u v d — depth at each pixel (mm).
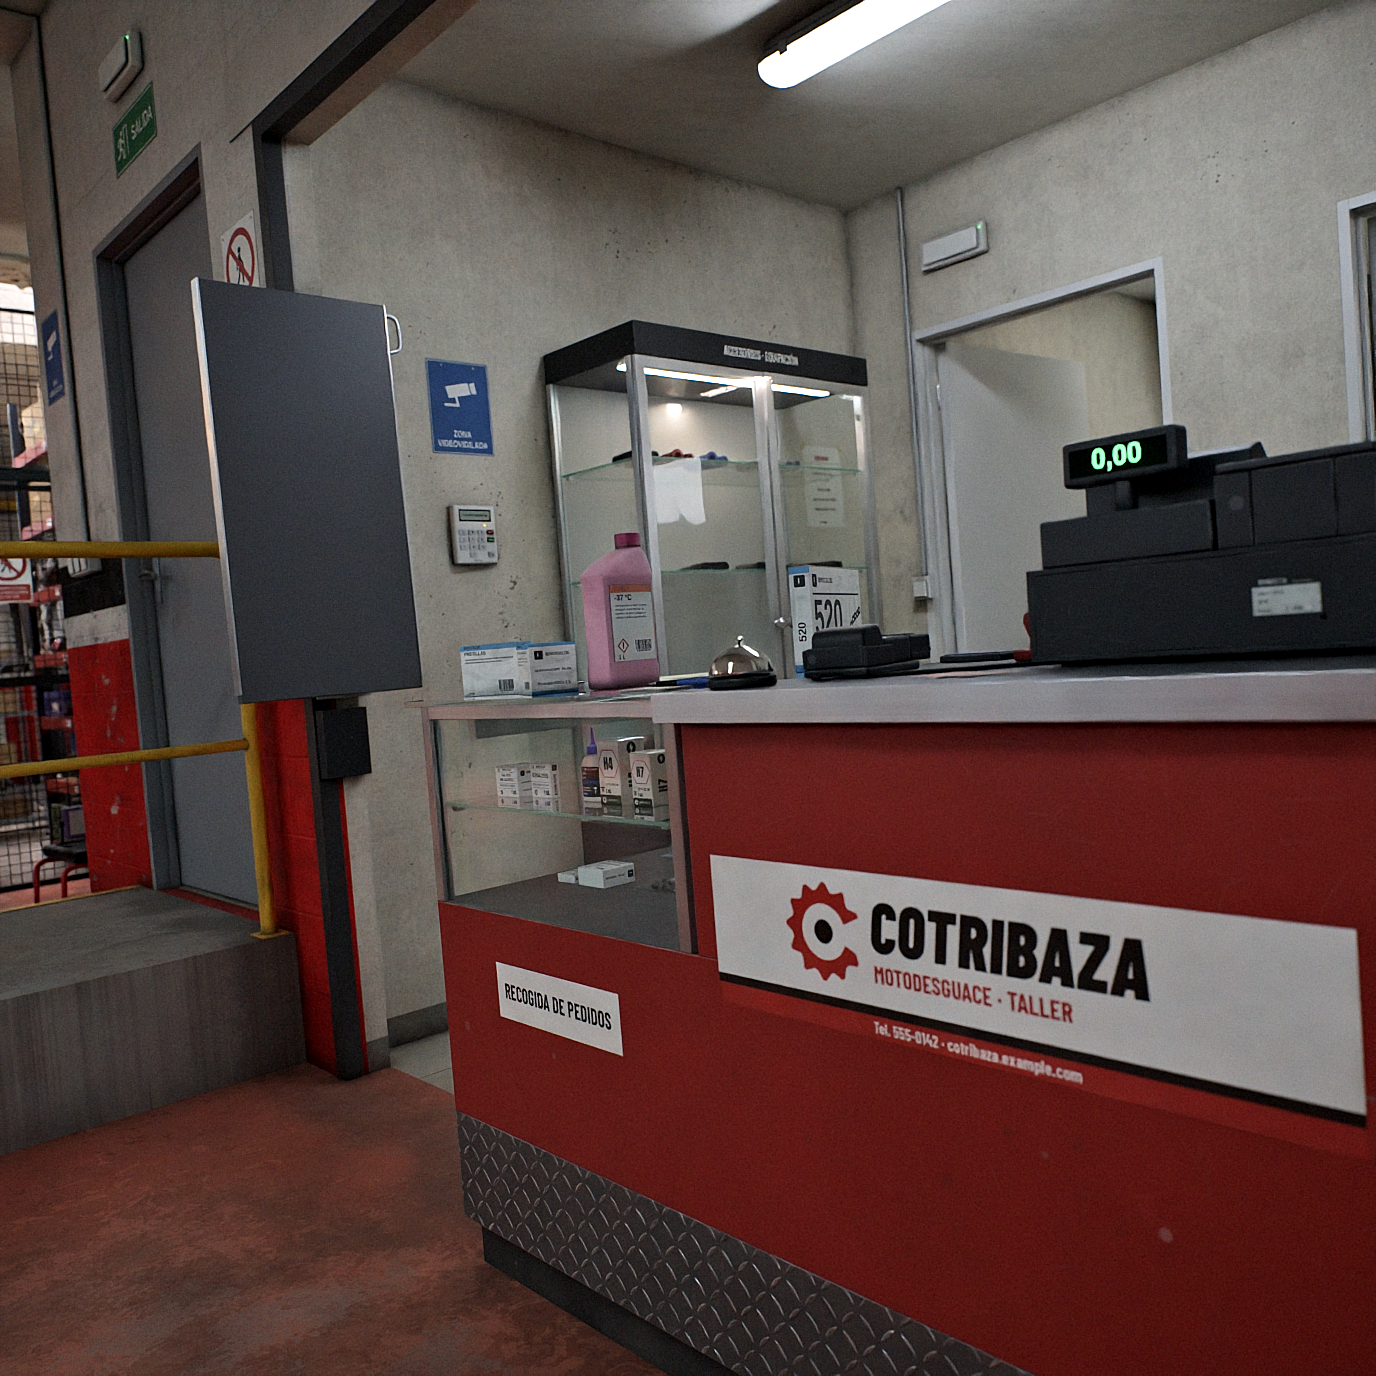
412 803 3181
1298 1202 948
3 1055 2603
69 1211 2289
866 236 4397
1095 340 5713
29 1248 2149
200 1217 2220
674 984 1503
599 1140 1653
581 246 3610
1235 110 3396
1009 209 3953
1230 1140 985
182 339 3489
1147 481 1298
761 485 3525
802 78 3143
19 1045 2625
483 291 3369
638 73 3267
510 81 3257
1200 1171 1006
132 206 3485
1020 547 4585
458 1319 1808
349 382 2891
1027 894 1108
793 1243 1382
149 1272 2027
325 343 2854
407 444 3195
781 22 3055
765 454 3533
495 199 3403
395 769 3150
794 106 3545
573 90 3337
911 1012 1222
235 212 2954
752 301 4111
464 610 3304
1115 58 3396
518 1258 1897
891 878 1227
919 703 1141
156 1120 2734
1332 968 913
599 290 3654
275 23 2695
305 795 2937
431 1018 3206
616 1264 1645
